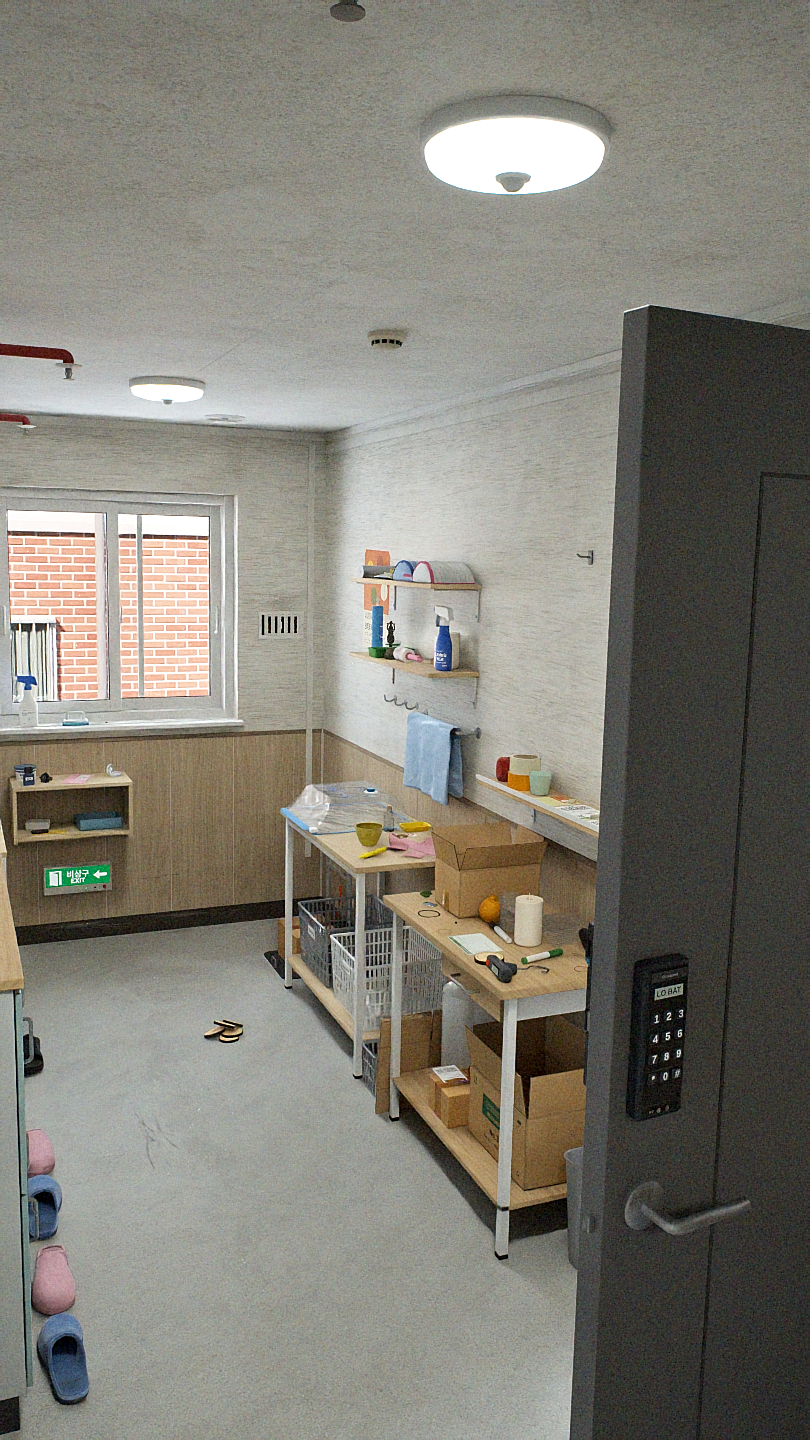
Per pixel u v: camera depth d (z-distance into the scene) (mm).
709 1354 1501
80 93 1367
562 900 3362
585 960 2963
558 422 3287
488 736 3791
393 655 4224
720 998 1415
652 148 1509
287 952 4603
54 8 1152
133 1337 2568
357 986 3799
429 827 4286
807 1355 1602
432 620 4193
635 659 1273
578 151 1405
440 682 4145
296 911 5550
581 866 3253
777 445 1330
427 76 1297
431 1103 3344
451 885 3306
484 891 3289
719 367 1271
